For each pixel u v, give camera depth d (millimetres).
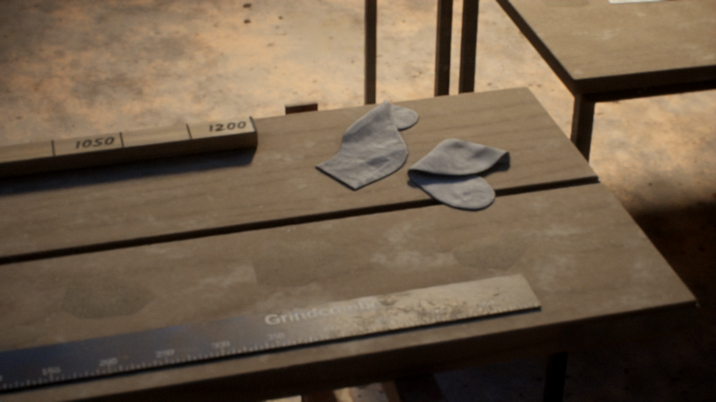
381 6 3864
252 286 1250
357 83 3442
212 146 1460
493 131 1509
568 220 1350
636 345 2514
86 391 1119
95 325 1198
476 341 1189
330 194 1391
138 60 3554
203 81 3449
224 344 1169
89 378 1134
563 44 1910
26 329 1191
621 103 3354
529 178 1421
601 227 1339
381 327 1193
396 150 1466
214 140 1457
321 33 3703
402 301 1223
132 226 1337
